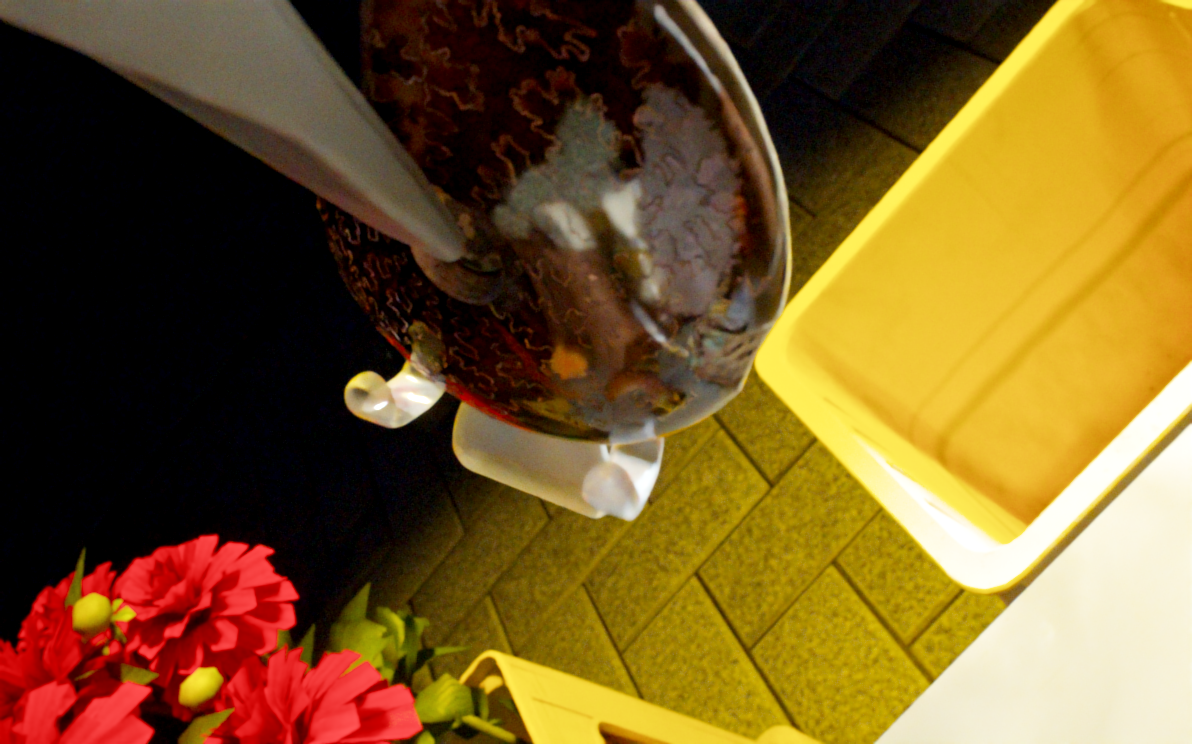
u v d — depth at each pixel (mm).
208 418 2218
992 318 634
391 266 138
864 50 1300
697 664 1040
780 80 1393
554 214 117
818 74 1341
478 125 114
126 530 2240
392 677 635
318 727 486
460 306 135
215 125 118
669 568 1123
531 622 1234
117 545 2235
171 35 84
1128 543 256
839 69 1316
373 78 116
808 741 872
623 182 112
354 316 1962
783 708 957
